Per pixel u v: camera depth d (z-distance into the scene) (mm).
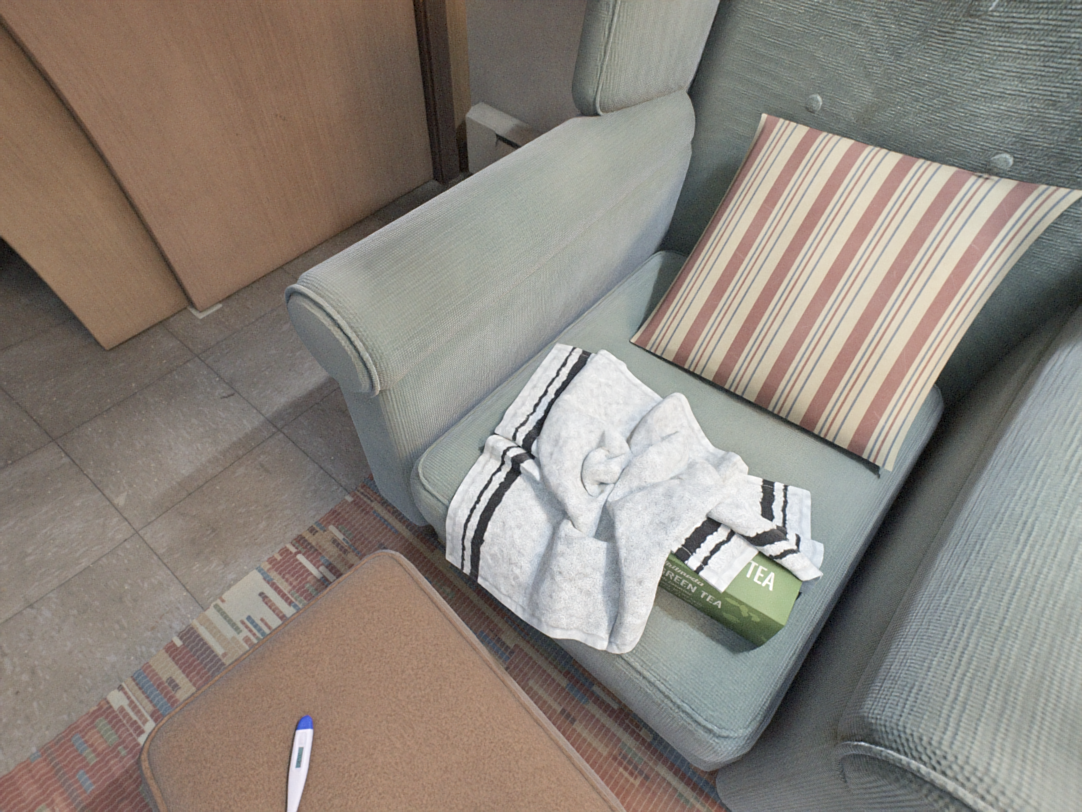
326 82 1393
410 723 674
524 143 1598
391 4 1415
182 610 1060
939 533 570
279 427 1290
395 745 661
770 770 618
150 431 1276
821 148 786
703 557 597
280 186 1445
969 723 410
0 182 1104
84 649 1023
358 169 1592
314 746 657
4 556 1116
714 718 596
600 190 822
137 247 1312
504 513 696
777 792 622
